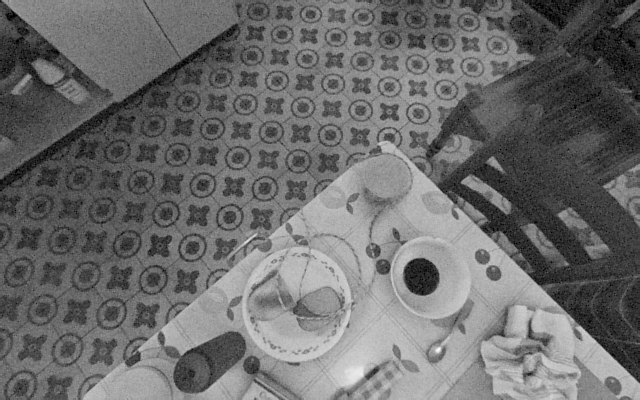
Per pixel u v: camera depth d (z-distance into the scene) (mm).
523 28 1673
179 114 1520
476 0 1721
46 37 1045
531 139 583
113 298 1293
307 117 1522
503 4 1715
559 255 1069
